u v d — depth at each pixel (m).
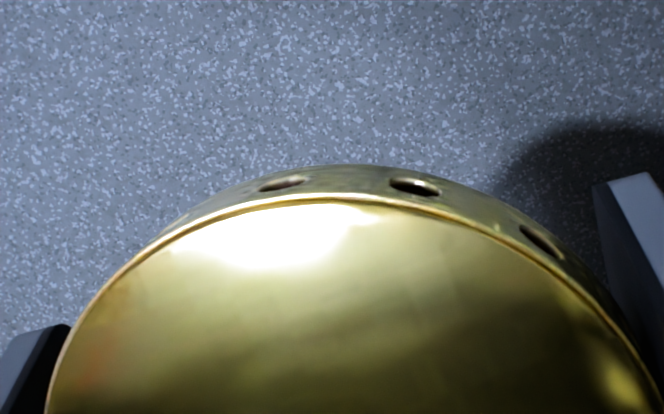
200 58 0.237
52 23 0.231
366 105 0.246
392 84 0.244
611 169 0.260
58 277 0.265
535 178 0.260
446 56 0.241
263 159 0.252
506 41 0.240
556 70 0.245
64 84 0.238
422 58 0.241
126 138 0.246
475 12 0.236
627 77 0.247
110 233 0.260
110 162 0.249
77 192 0.253
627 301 0.100
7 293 0.267
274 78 0.241
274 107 0.245
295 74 0.241
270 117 0.246
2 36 0.231
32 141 0.245
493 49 0.241
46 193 0.253
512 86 0.246
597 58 0.244
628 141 0.256
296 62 0.239
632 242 0.091
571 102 0.250
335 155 0.253
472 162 0.256
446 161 0.256
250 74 0.240
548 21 0.238
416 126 0.250
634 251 0.089
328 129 0.249
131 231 0.260
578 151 0.257
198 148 0.249
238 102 0.244
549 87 0.247
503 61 0.243
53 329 0.116
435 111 0.248
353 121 0.248
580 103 0.250
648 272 0.086
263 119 0.246
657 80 0.248
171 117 0.244
